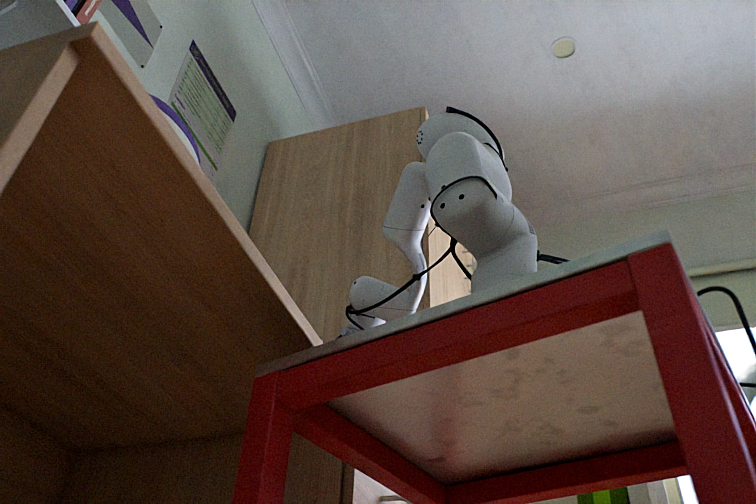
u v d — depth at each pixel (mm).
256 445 693
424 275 1315
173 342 876
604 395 766
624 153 3172
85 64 545
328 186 2137
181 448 1103
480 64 2820
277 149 2361
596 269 586
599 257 587
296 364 735
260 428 705
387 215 1310
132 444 1136
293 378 724
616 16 2629
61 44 530
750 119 2993
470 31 2702
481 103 2975
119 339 874
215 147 2028
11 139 451
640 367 715
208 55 2098
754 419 800
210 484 1042
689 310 511
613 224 3322
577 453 892
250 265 744
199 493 1037
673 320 514
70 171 640
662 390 752
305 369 722
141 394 993
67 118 590
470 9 2627
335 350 711
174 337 866
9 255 745
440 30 2703
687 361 489
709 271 2908
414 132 2180
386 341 678
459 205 893
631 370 721
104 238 716
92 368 937
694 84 2860
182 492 1048
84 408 1035
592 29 2676
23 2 1097
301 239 2012
